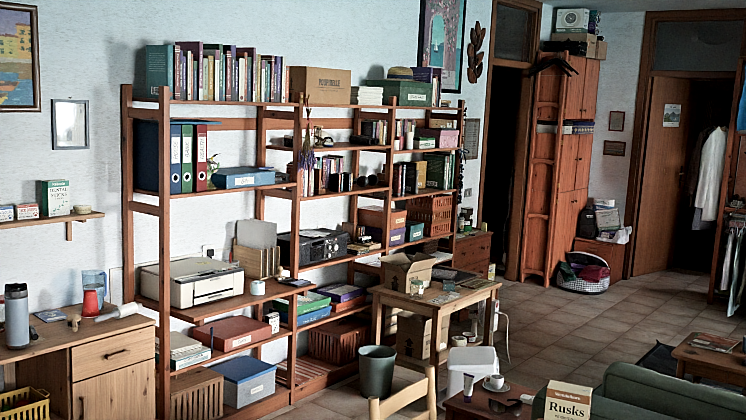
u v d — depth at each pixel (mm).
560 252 7066
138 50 3354
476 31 5812
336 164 4416
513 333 5538
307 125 3791
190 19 3566
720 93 10843
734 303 6183
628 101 7213
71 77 3106
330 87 4018
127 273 3413
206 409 3591
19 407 2705
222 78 3406
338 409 4063
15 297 2616
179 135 3224
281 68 3717
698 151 6313
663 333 5708
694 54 7758
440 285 4605
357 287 4591
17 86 2914
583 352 5184
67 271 3215
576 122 6893
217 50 3352
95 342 2851
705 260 8569
